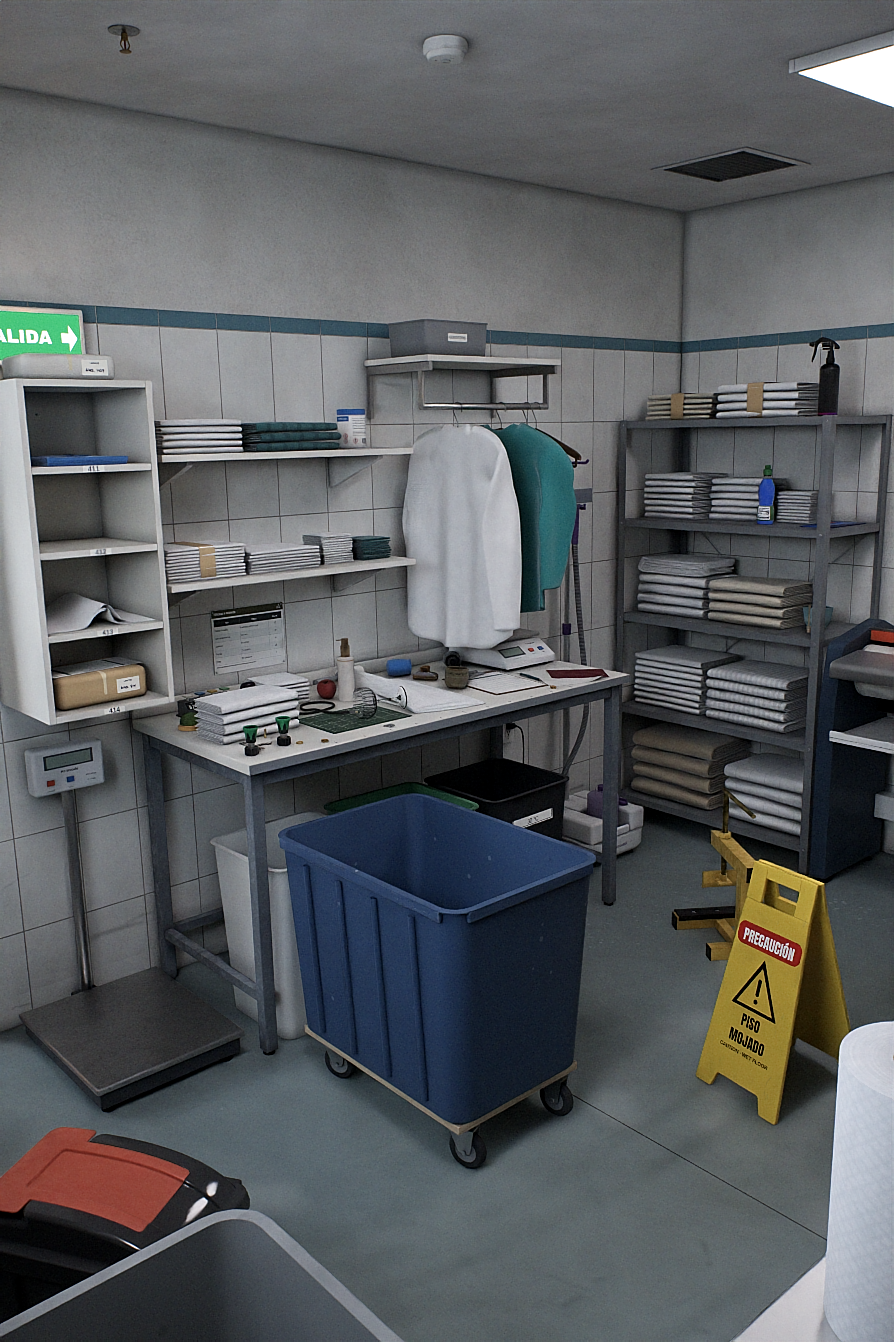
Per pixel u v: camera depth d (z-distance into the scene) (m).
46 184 3.111
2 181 3.033
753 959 2.986
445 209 4.048
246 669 3.782
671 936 3.957
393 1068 2.796
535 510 3.930
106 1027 3.240
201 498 3.576
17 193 3.064
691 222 4.915
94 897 3.540
